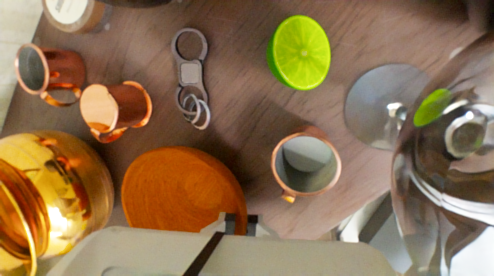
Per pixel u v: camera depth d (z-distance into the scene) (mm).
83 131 269
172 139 238
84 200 209
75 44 241
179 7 202
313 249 150
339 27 174
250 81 203
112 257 126
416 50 165
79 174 210
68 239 205
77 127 270
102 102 195
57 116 274
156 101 232
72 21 206
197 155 173
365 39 172
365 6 166
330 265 136
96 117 201
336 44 178
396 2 161
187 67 203
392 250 773
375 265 138
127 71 232
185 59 202
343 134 193
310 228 223
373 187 198
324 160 202
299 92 194
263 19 187
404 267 777
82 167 215
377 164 192
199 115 210
